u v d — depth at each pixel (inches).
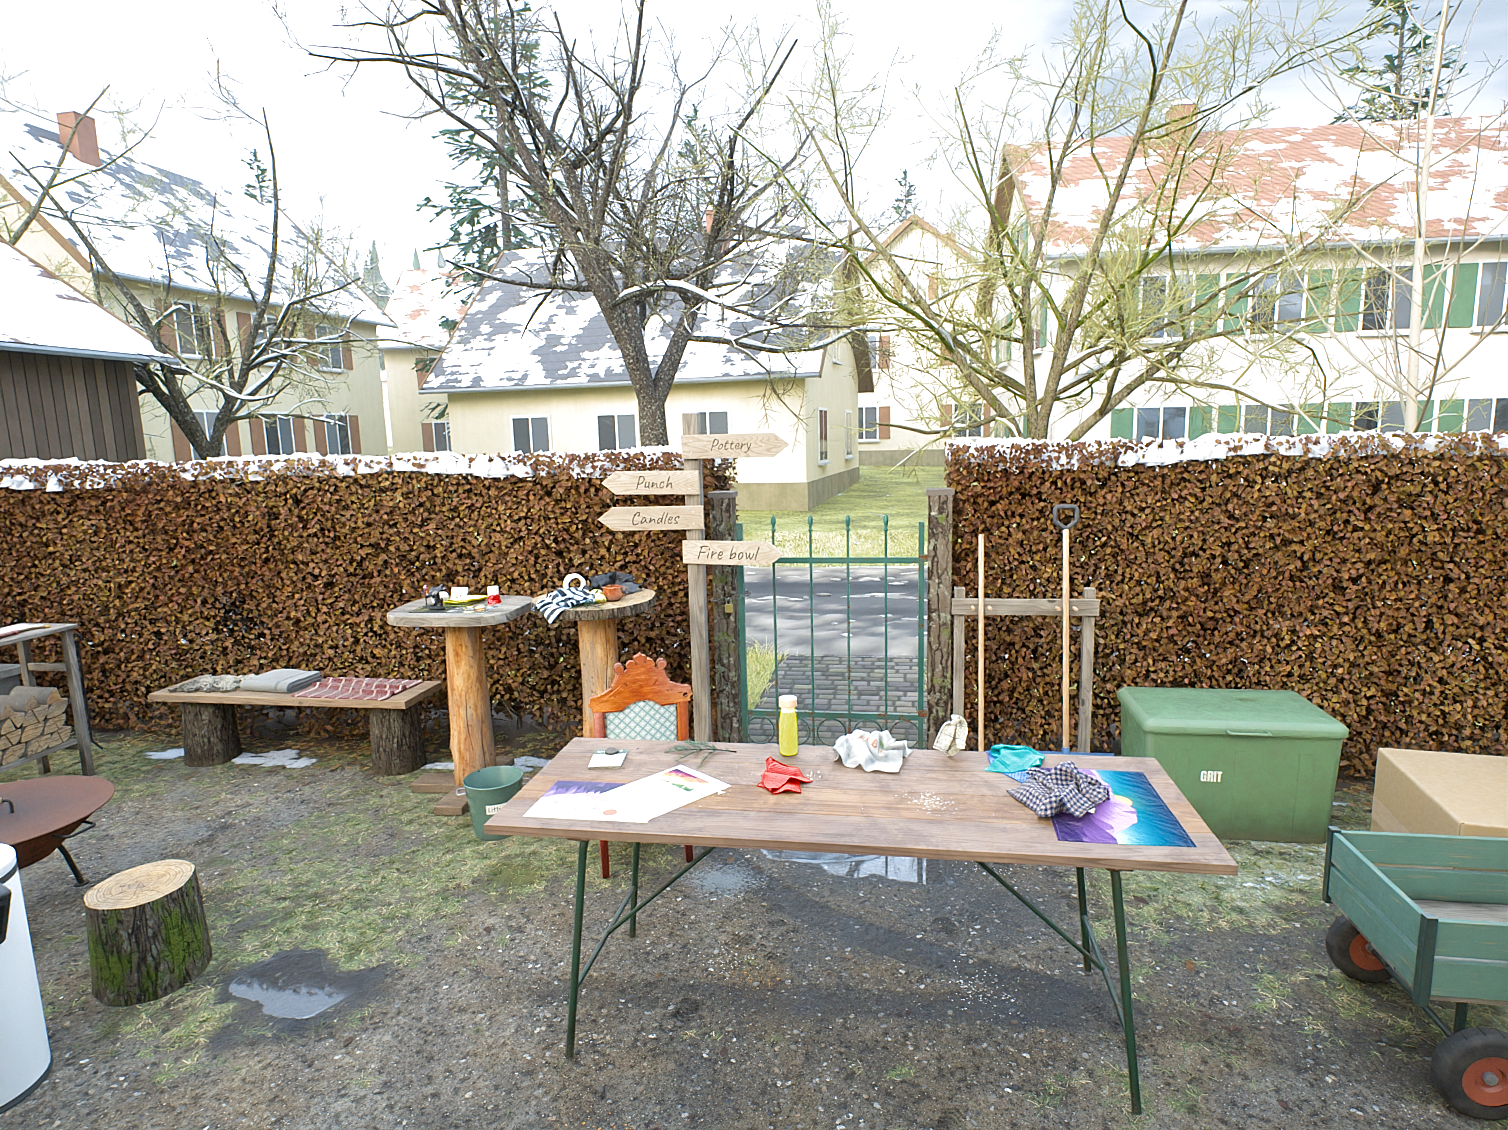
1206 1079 94.34
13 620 219.80
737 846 90.29
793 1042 101.69
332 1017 108.22
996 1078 95.27
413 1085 96.46
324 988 114.02
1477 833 109.69
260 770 190.89
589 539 189.37
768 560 166.86
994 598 176.59
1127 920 124.84
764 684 239.61
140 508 204.18
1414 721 166.94
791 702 111.28
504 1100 93.93
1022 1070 96.35
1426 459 158.08
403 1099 94.44
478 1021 106.78
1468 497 168.66
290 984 115.05
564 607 157.85
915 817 93.91
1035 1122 89.12
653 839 91.77
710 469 189.37
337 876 143.37
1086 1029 102.60
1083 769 105.62
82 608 221.40
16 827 124.49
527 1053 101.01
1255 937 119.95
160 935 112.68
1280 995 107.76
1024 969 114.21
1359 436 160.78
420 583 198.95
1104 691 174.77
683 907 131.28
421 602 176.08
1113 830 89.66
